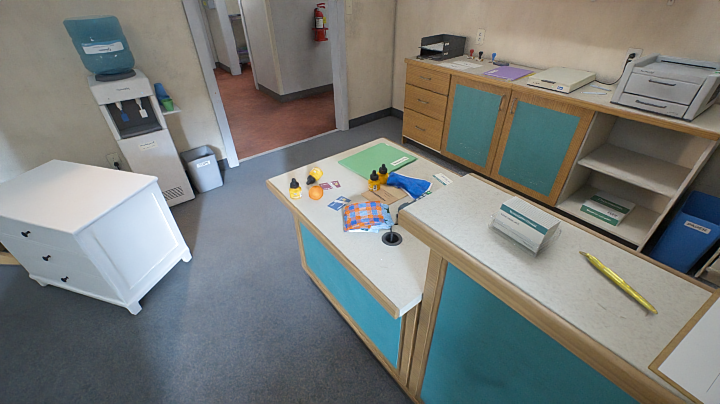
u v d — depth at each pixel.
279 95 4.385
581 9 2.082
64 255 1.531
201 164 2.528
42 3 1.829
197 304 1.758
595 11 2.030
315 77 4.553
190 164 2.475
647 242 2.017
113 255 1.542
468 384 0.882
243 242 2.153
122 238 1.573
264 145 3.345
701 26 1.703
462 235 0.601
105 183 1.633
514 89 2.136
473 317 0.756
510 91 2.178
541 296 0.487
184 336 1.605
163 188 2.379
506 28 2.499
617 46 2.008
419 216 0.649
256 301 1.766
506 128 2.302
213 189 2.687
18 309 1.756
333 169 1.465
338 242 1.073
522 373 0.693
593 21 2.056
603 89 1.990
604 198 2.205
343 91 3.351
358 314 1.375
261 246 2.118
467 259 0.553
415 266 0.980
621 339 0.429
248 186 2.713
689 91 1.520
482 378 0.819
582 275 0.518
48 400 1.376
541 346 0.622
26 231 1.500
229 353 1.528
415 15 3.133
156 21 2.175
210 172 2.609
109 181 1.648
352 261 1.002
